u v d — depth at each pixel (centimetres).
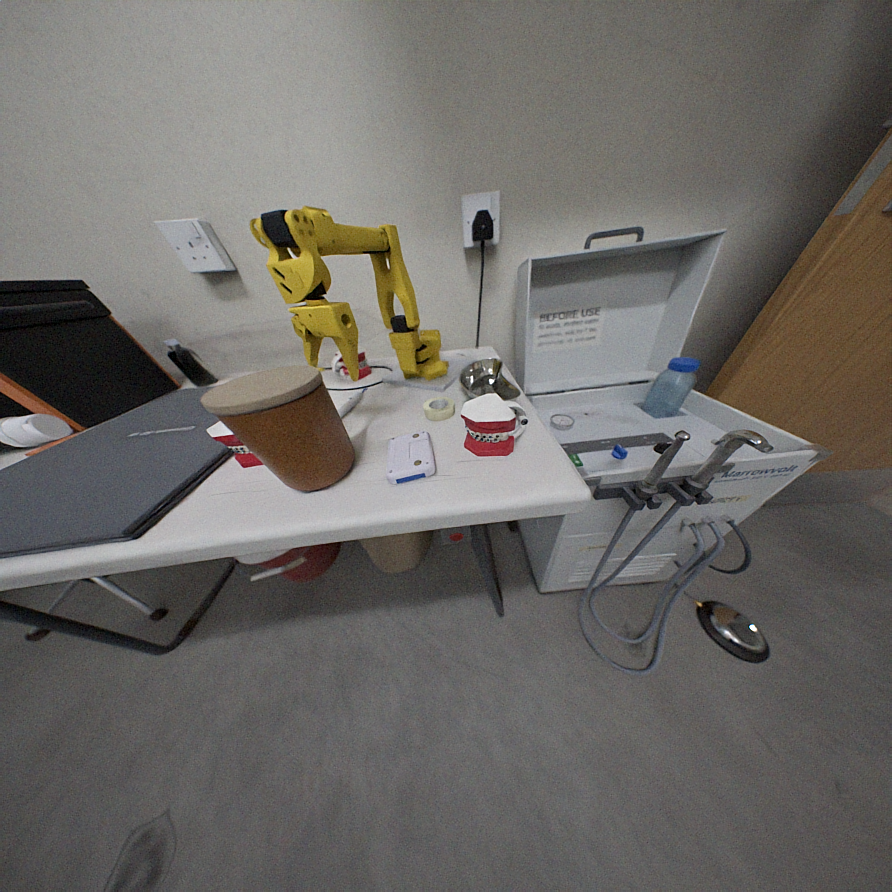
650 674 63.1
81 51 41.2
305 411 22.7
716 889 44.1
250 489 29.8
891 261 46.4
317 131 46.6
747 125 50.9
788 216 60.5
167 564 26.1
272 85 43.5
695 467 40.8
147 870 50.6
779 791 50.5
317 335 28.5
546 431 33.9
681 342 61.3
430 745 57.3
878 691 59.7
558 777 52.7
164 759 60.7
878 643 65.8
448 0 40.1
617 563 63.7
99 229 53.2
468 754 55.8
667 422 58.2
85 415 47.5
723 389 62.2
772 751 53.9
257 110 44.9
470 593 80.6
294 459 24.1
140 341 66.6
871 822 48.1
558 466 28.0
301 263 24.6
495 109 46.5
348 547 98.4
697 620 70.9
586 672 64.1
